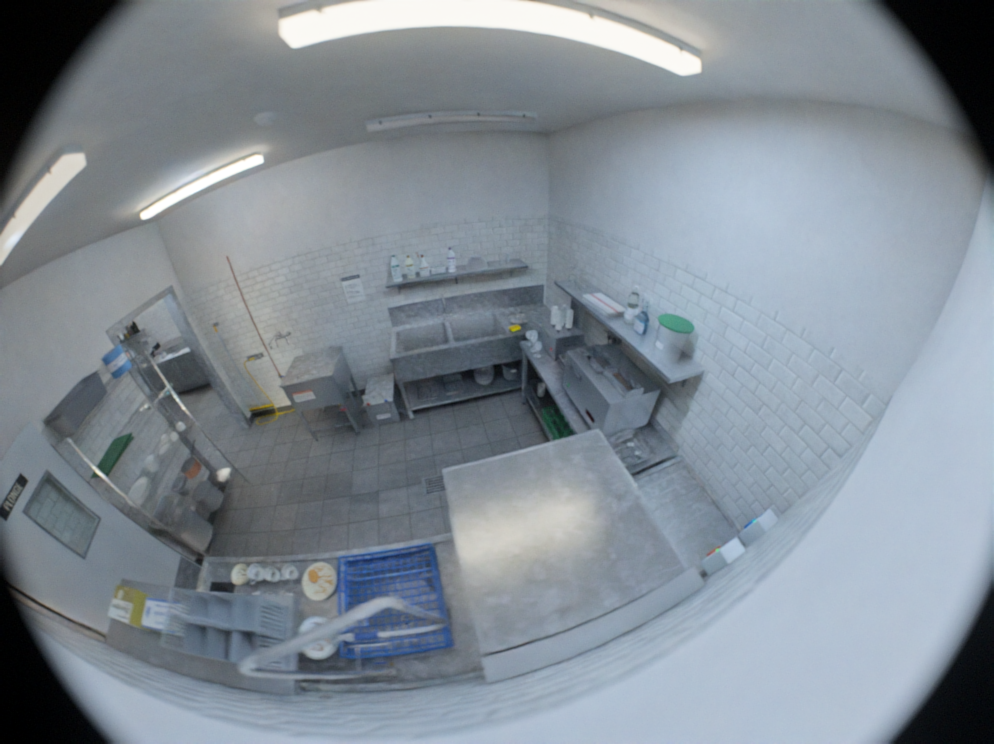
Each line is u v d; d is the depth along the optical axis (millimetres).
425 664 843
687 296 1419
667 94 879
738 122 735
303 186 2012
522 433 3038
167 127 389
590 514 850
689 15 290
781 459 952
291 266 2414
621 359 1964
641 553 724
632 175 1532
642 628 493
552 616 610
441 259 2891
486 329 3416
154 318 3164
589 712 135
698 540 1202
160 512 1271
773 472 996
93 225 574
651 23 376
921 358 273
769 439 1020
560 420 2789
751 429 1127
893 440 181
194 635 364
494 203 2672
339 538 2080
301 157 1829
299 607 971
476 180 2482
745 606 192
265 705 228
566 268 2798
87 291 799
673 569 665
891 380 441
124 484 1039
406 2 297
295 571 1085
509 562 743
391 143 2048
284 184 1929
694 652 161
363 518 2255
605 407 1673
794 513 584
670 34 402
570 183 2274
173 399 3616
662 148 1216
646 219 1558
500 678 471
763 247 883
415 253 2771
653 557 707
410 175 2286
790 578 164
